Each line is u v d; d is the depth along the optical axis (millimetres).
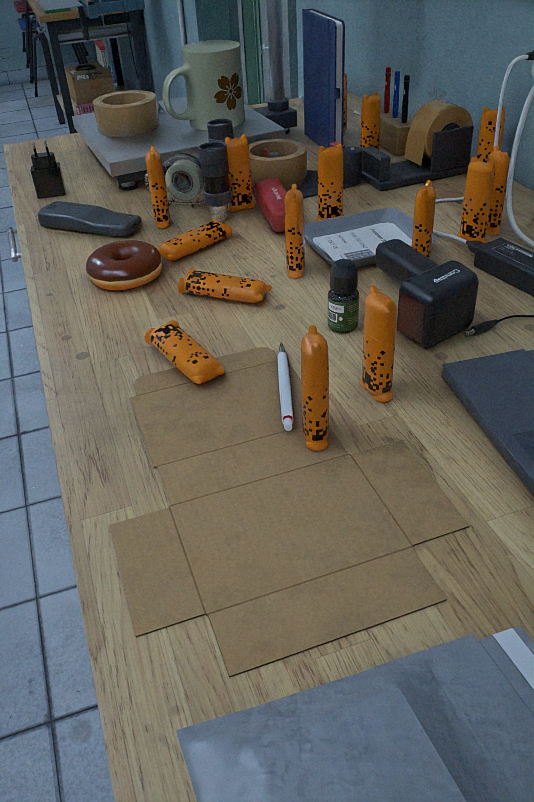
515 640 449
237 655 453
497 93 1058
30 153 1302
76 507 569
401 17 1255
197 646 462
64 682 1369
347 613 474
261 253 915
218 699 432
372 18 1352
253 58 2619
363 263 858
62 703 1335
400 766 360
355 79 1483
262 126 1173
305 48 1194
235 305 813
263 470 589
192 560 517
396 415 639
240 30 4215
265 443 616
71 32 3394
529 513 537
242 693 434
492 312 770
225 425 639
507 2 986
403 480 570
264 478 581
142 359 735
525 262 798
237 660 450
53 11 3281
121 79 4389
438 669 428
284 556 515
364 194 1054
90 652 463
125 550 528
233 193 1010
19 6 4763
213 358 690
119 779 396
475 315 767
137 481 589
